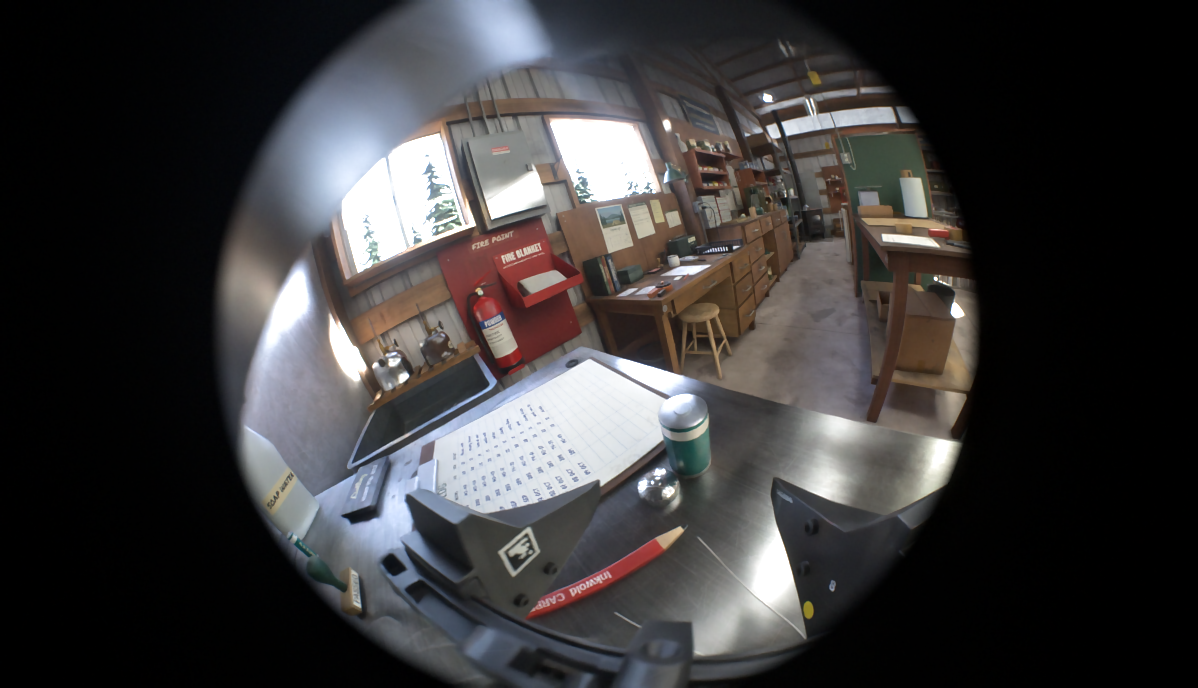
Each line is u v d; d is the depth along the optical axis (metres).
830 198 3.741
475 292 1.109
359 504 0.164
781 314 1.969
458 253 1.124
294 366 0.344
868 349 1.031
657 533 0.125
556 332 1.497
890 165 0.727
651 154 1.895
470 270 1.172
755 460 0.147
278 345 0.287
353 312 0.861
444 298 1.120
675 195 2.110
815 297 1.972
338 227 0.694
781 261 2.677
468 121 1.038
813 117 2.910
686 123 2.141
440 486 0.204
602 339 1.764
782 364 1.388
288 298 0.372
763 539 0.090
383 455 0.373
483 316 1.091
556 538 0.071
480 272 1.204
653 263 1.922
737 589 0.068
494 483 0.200
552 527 0.070
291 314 0.380
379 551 0.115
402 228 0.929
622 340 1.811
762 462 0.142
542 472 0.203
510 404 0.338
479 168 1.013
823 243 3.707
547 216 1.453
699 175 1.911
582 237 1.534
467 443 0.272
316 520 0.126
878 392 0.610
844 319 1.440
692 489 0.148
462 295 1.163
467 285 1.172
